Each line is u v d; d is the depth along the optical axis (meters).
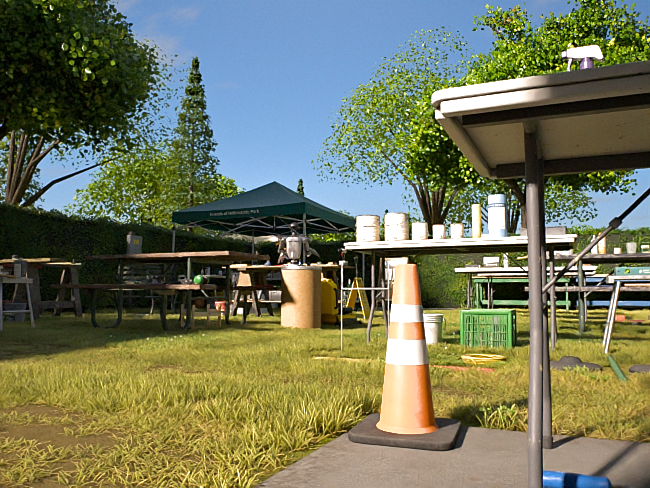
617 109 0.879
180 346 3.477
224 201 11.426
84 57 7.503
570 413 1.653
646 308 10.473
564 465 1.159
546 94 0.878
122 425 1.503
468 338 3.568
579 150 1.273
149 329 5.175
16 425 1.498
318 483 1.054
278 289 5.628
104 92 7.825
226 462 1.173
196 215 10.889
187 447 1.317
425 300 12.549
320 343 3.536
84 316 7.287
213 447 1.300
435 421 1.485
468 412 1.662
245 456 1.176
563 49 12.329
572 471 1.118
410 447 1.294
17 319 6.056
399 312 1.424
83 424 1.530
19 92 7.634
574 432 1.406
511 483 1.051
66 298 9.035
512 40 12.506
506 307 11.724
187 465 1.141
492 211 3.428
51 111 7.471
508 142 1.214
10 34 7.070
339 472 1.121
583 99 0.869
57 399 1.755
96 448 1.296
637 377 2.346
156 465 1.166
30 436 1.388
